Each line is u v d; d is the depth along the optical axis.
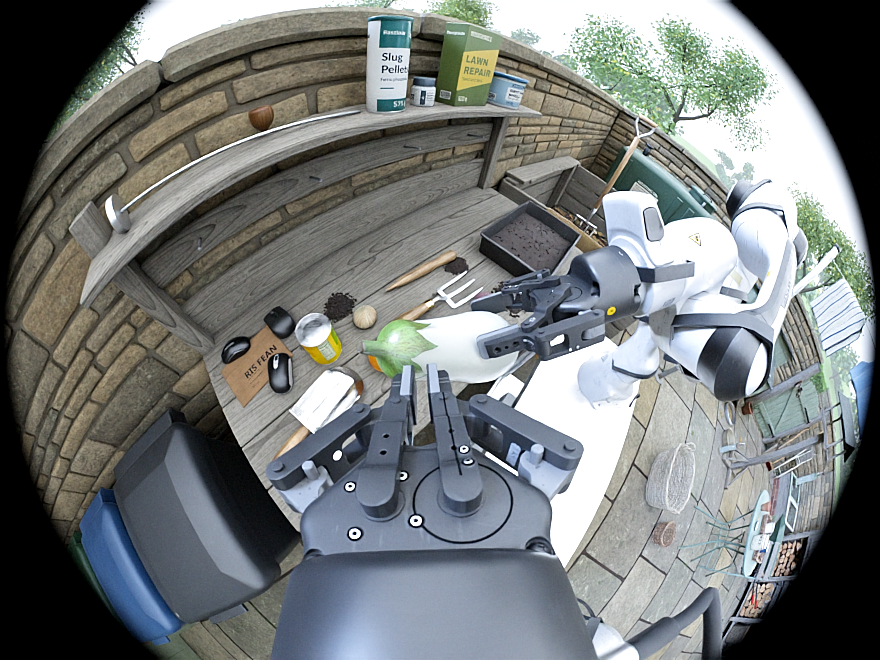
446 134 0.625
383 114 0.350
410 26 0.214
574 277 0.226
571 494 0.496
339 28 0.205
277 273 0.565
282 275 0.583
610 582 0.811
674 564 0.784
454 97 0.417
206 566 0.204
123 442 0.312
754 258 0.143
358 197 0.608
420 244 0.736
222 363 0.470
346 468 0.098
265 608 0.552
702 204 1.164
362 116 0.337
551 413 0.602
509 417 0.101
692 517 0.993
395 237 0.739
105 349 0.216
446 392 0.124
